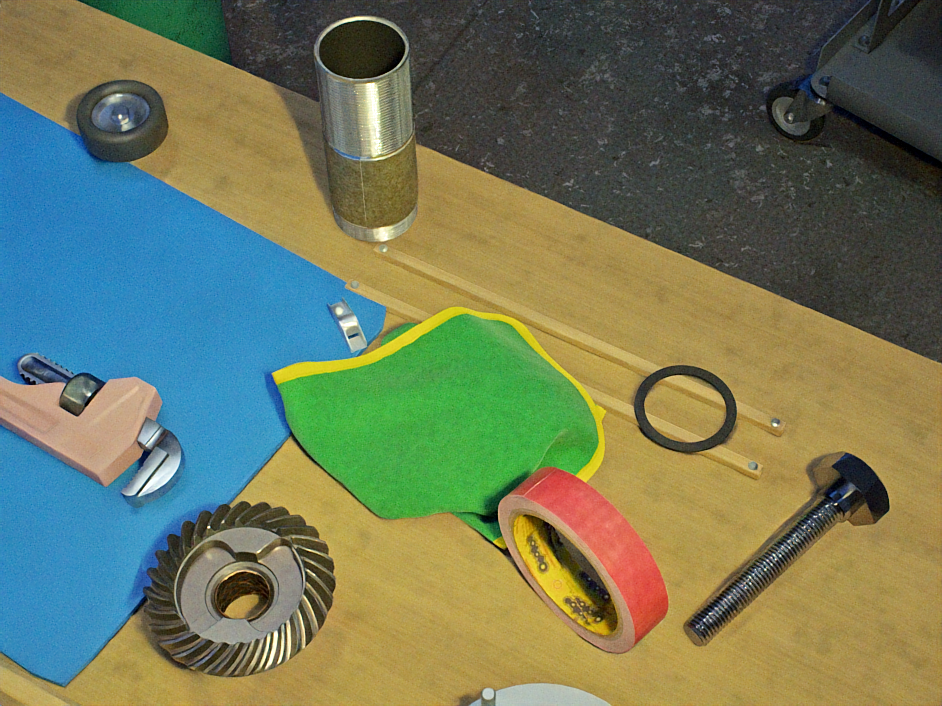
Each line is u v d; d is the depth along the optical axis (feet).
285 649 2.654
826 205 6.991
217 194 3.459
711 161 7.138
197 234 3.366
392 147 3.168
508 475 2.945
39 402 3.007
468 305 3.287
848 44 7.041
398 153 3.189
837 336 3.260
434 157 3.542
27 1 3.827
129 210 3.403
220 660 2.642
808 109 6.942
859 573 2.924
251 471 3.008
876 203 7.005
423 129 7.218
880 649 2.831
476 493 2.920
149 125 3.382
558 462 3.048
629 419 3.109
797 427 3.120
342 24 3.094
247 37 7.564
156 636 2.813
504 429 2.986
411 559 2.920
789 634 2.845
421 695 2.757
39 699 2.661
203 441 3.047
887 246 6.853
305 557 2.751
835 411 3.145
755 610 2.873
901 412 3.148
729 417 3.095
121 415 2.992
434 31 7.621
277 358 3.172
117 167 3.479
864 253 6.825
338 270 3.336
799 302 6.652
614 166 7.105
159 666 2.779
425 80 7.413
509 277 3.336
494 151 7.144
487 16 7.695
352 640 2.818
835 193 7.036
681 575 2.913
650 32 7.652
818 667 2.807
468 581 2.895
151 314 3.232
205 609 2.722
